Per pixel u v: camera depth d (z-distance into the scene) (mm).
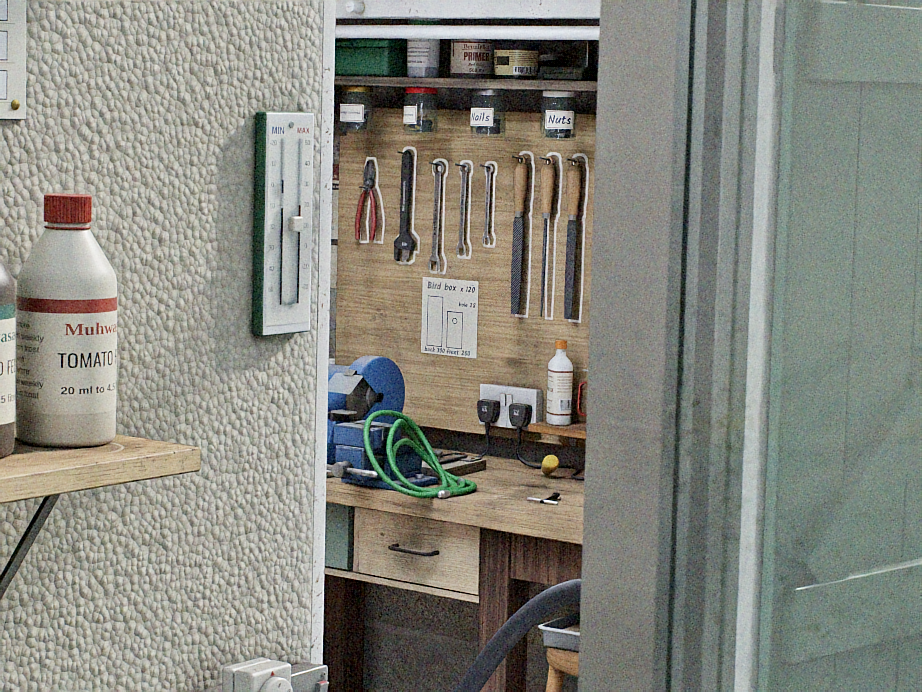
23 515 1936
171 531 2083
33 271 1821
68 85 1935
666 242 855
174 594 2094
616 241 868
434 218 4912
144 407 2041
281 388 2188
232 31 2090
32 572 1950
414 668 5128
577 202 4676
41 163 1918
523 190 4751
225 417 2128
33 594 1953
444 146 4899
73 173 1948
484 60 4695
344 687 5112
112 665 2037
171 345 2062
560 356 4674
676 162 853
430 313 4952
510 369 4835
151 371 2045
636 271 863
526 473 4708
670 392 864
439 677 5085
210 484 2120
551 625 4344
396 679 5163
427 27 4398
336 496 4544
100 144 1970
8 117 1880
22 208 1906
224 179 2099
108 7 1964
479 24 4890
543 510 4291
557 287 4748
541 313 4739
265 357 2166
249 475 2162
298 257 2165
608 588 882
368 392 4703
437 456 4647
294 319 2172
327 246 2224
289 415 2201
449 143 4890
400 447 4498
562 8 4185
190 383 2086
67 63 1932
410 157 4942
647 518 868
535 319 4787
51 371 1819
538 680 4922
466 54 4689
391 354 5027
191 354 2084
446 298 4923
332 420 4673
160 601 2080
